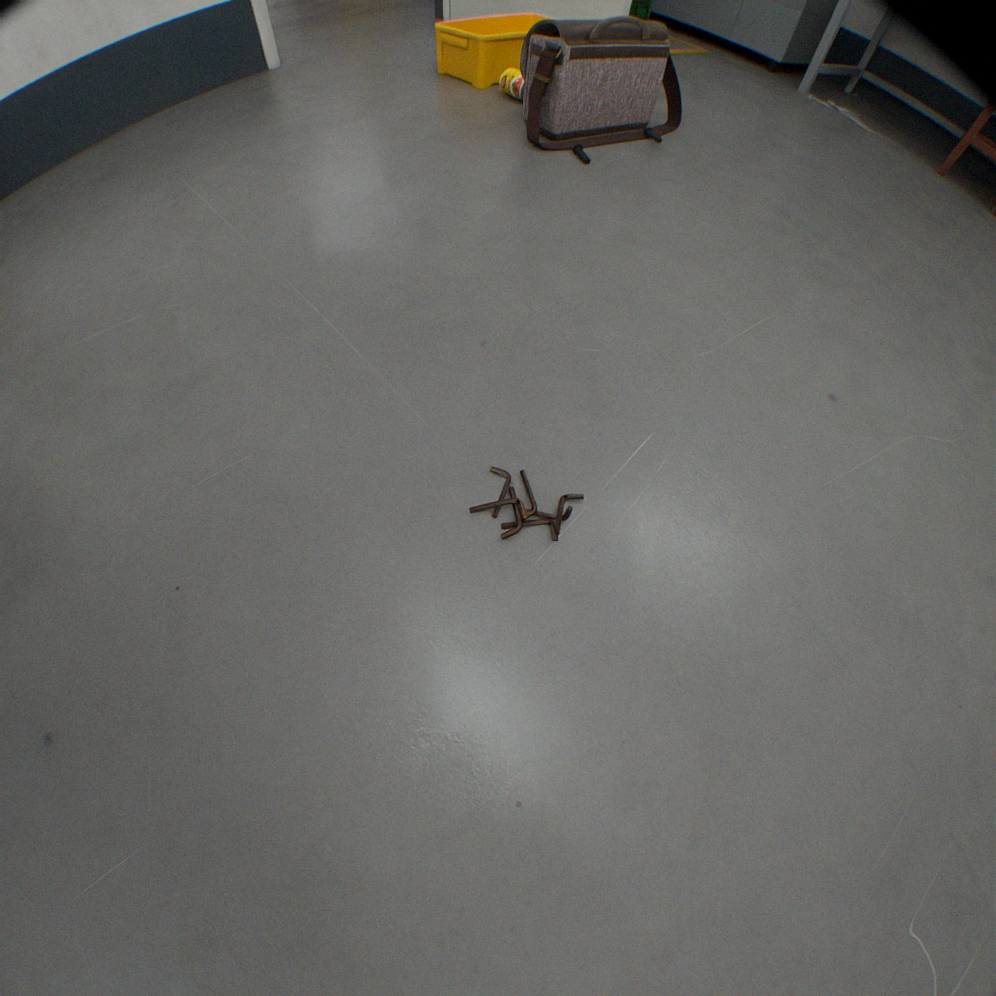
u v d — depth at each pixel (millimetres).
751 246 733
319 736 453
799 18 1014
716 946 368
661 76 771
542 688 468
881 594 494
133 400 606
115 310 683
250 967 368
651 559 514
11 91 726
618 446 564
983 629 471
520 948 379
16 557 522
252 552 521
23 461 577
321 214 752
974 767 408
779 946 362
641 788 431
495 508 530
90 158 971
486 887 401
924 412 602
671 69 773
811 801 415
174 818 420
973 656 459
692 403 590
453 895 399
